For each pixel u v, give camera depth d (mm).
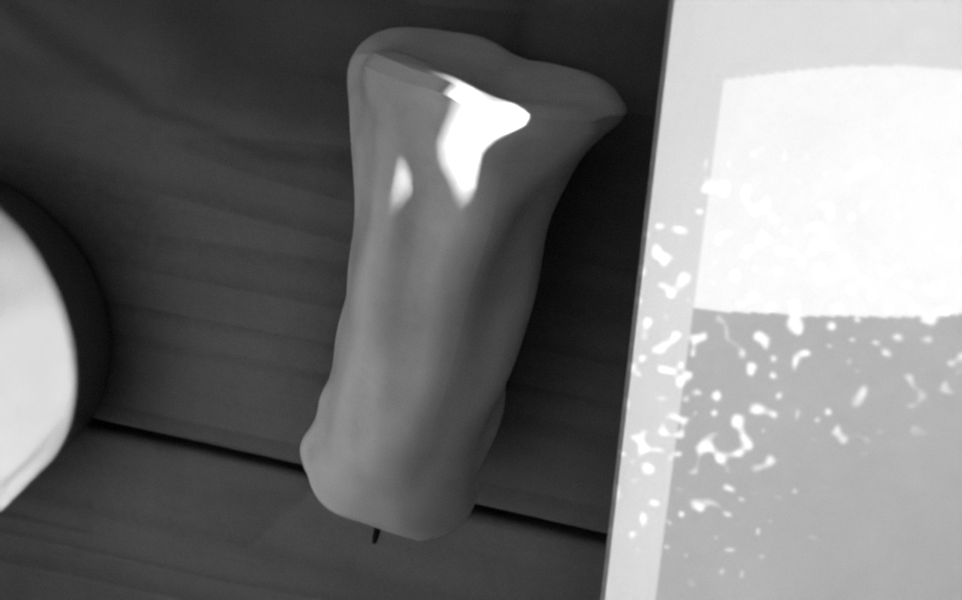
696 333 231
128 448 347
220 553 349
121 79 314
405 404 270
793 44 211
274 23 299
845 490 233
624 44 279
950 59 206
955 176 211
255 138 309
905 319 220
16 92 322
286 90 303
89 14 311
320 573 343
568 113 239
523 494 320
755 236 223
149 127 316
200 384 335
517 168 244
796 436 232
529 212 257
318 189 309
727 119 218
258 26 300
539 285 302
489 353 271
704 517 241
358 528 335
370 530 335
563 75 266
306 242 314
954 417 223
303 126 305
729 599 245
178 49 307
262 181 312
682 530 243
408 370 268
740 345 229
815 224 219
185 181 318
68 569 365
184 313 329
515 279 265
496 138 238
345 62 297
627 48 279
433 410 270
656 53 278
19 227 312
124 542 357
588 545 320
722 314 228
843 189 216
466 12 286
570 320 302
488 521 325
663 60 218
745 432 234
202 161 315
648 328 233
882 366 224
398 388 270
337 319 319
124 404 343
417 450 275
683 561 245
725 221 223
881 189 215
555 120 236
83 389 321
